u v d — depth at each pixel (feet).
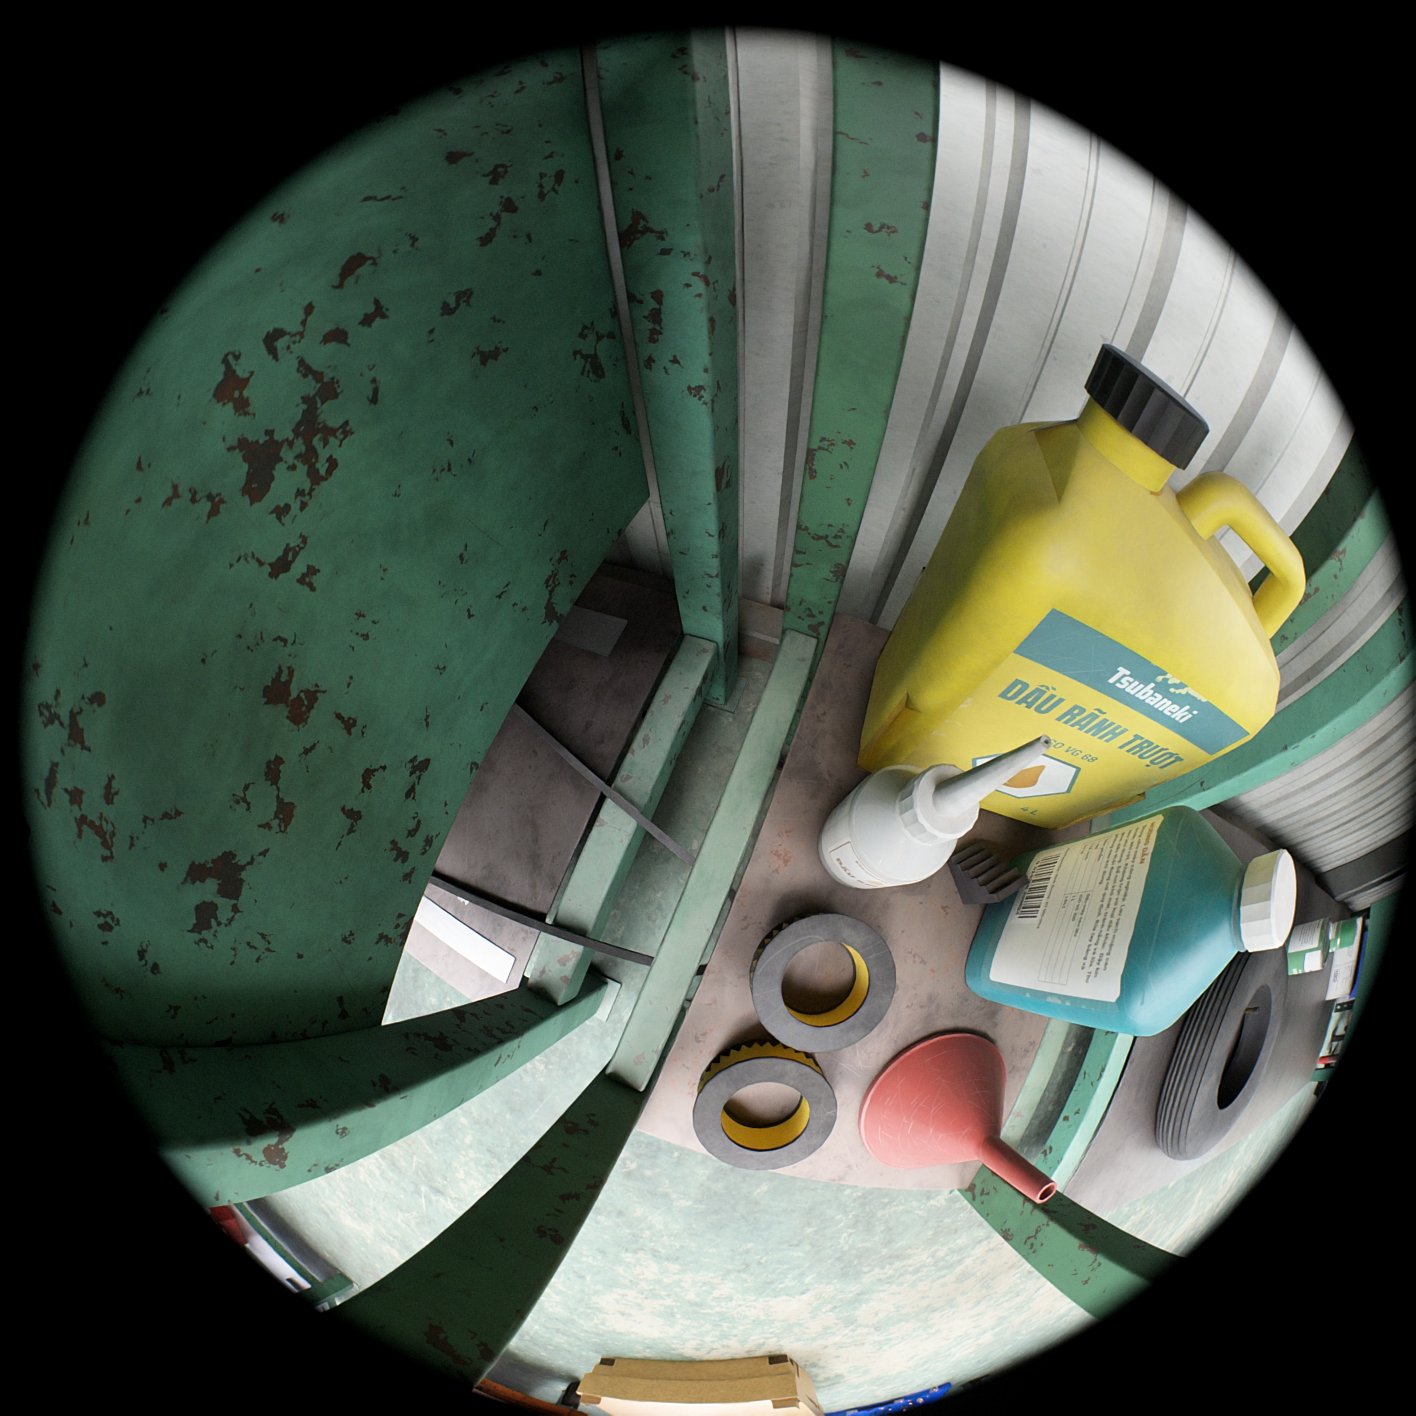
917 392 0.898
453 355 0.338
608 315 0.531
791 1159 0.583
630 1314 0.736
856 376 0.508
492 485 0.527
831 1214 1.113
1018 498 0.374
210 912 0.222
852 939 0.763
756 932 0.896
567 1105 1.396
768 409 1.145
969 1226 0.932
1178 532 0.267
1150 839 0.442
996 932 0.766
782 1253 1.009
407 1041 0.540
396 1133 0.369
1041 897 0.675
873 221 0.258
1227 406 0.294
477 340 0.353
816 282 0.730
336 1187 0.856
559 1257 0.209
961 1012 0.788
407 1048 0.520
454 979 1.131
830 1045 0.684
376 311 0.203
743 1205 1.171
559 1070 1.467
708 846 0.985
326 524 0.306
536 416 0.534
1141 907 0.393
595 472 0.750
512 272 0.315
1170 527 0.270
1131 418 0.217
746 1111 0.732
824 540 0.863
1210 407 0.348
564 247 0.347
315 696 0.368
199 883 0.211
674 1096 0.751
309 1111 0.218
